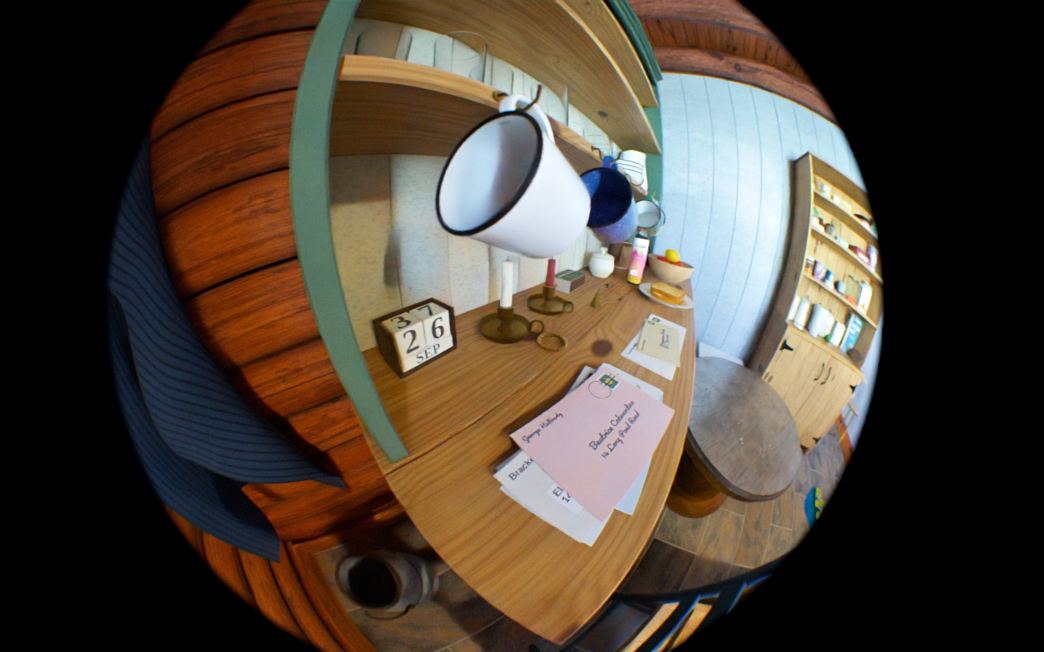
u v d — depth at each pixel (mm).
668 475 139
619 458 168
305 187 74
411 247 349
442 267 407
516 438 204
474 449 201
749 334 885
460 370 317
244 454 117
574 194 124
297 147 61
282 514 234
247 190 155
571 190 121
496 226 114
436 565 418
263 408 233
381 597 190
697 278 1172
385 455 181
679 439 176
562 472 164
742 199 724
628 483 139
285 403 270
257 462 132
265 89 93
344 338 115
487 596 62
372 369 304
